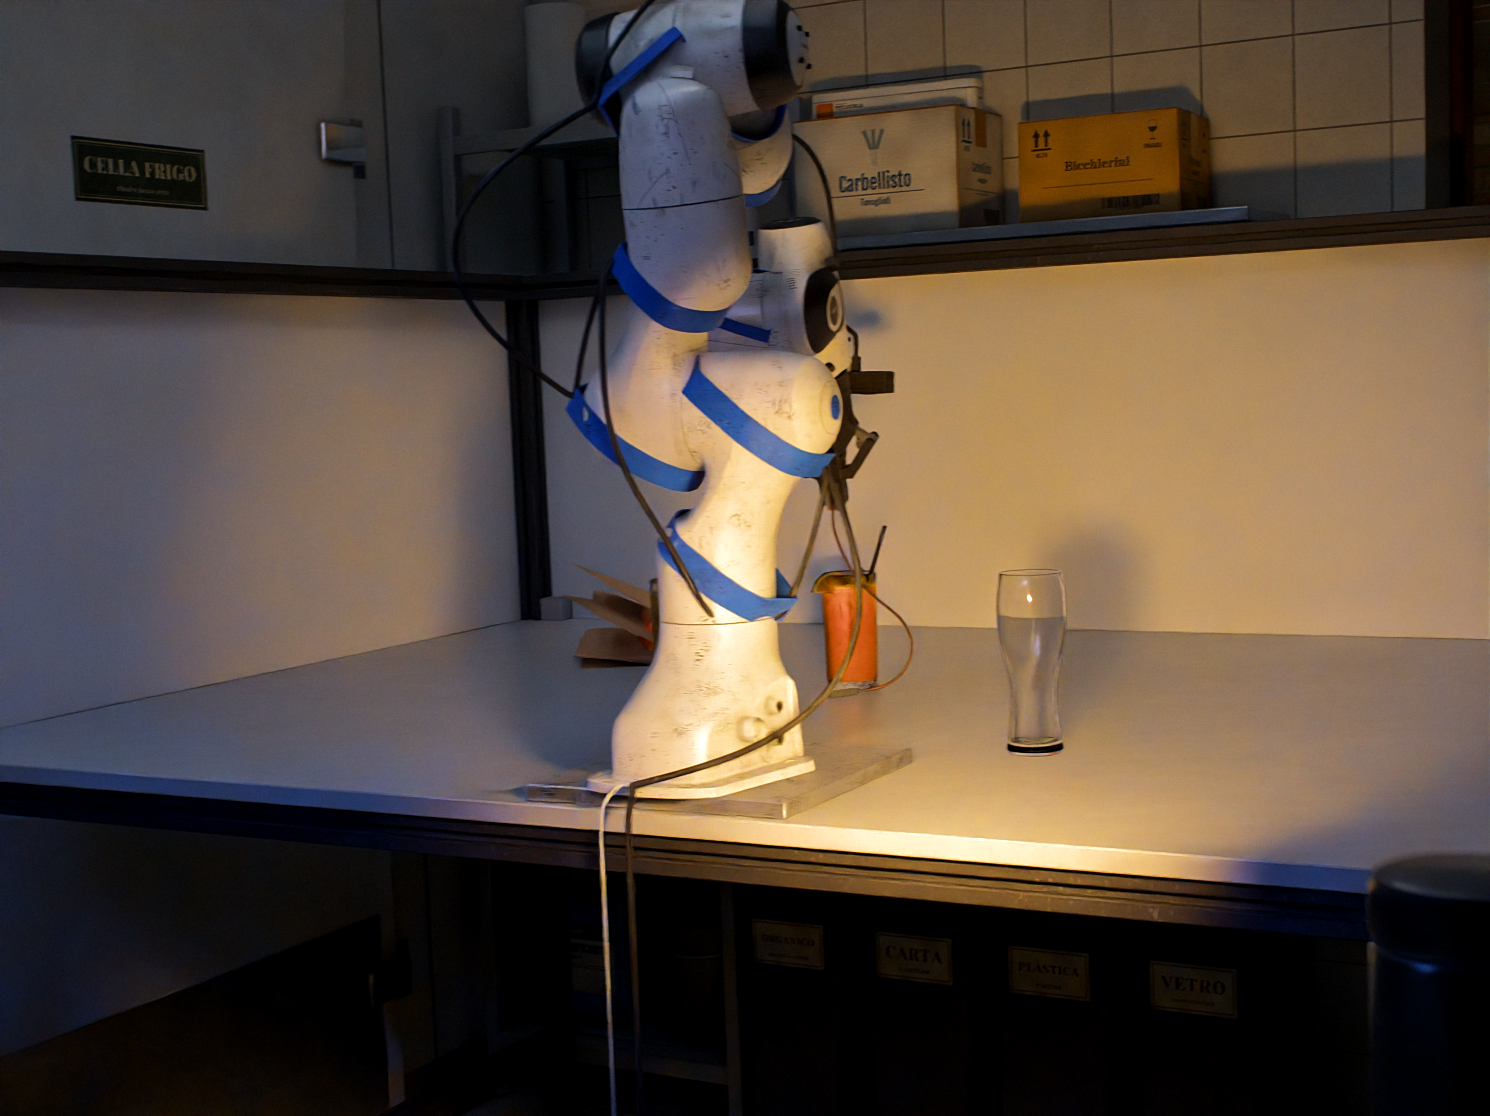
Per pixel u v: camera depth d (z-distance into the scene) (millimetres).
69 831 2857
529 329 3336
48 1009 2827
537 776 2000
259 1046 3191
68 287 2496
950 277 3008
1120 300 2889
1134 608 2923
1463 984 334
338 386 2980
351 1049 3383
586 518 3355
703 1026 3646
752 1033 3400
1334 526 2777
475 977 3803
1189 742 2042
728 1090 3516
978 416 3009
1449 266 2673
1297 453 2791
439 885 3706
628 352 1867
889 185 3383
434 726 2329
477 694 2565
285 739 2280
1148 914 1603
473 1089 3218
